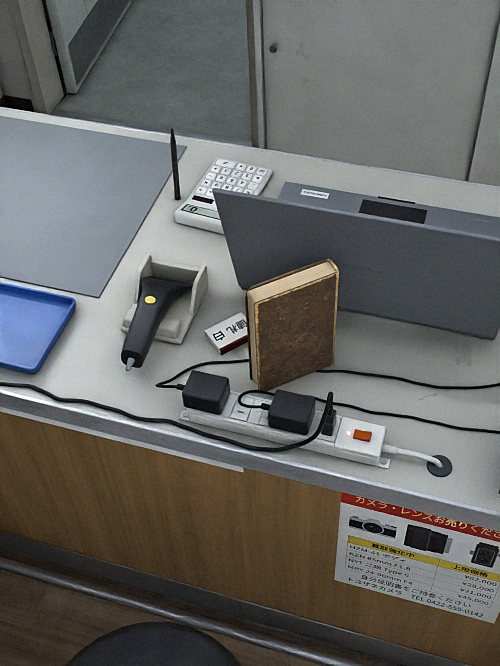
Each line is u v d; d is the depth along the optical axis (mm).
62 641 1853
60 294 1269
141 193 1412
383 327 1201
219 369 1163
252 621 1866
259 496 1446
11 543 1966
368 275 1100
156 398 1134
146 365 1172
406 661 1774
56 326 1220
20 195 1420
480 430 1077
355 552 1489
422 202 1374
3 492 1769
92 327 1223
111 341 1204
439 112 2379
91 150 1494
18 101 3153
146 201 1398
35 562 1978
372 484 1035
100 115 3150
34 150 1501
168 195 1410
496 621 1522
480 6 2121
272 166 1450
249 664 1805
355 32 2276
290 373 1128
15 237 1352
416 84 2336
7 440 1581
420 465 1051
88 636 1858
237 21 3559
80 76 3251
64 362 1182
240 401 1073
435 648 1690
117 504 1642
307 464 1058
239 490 1451
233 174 1415
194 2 3678
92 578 1947
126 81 3293
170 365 1171
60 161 1477
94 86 3279
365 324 1206
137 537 1731
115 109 3172
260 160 1462
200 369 1164
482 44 2193
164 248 1326
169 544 1708
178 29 3535
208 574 1761
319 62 2377
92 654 1212
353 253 1060
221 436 1090
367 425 1061
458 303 1100
